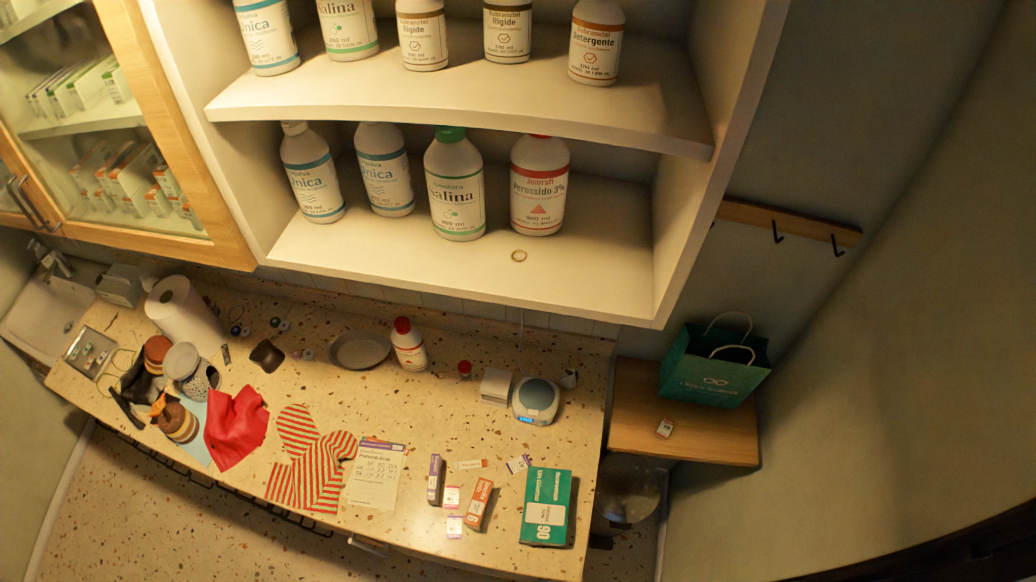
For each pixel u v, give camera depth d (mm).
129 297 1149
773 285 797
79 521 1455
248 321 1149
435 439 963
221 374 1046
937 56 378
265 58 419
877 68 431
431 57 406
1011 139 313
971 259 398
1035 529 267
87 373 1018
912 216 534
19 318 1251
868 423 585
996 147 342
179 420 880
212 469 891
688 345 968
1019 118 293
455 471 920
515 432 975
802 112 522
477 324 1083
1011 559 304
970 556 354
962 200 416
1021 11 246
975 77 362
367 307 1128
